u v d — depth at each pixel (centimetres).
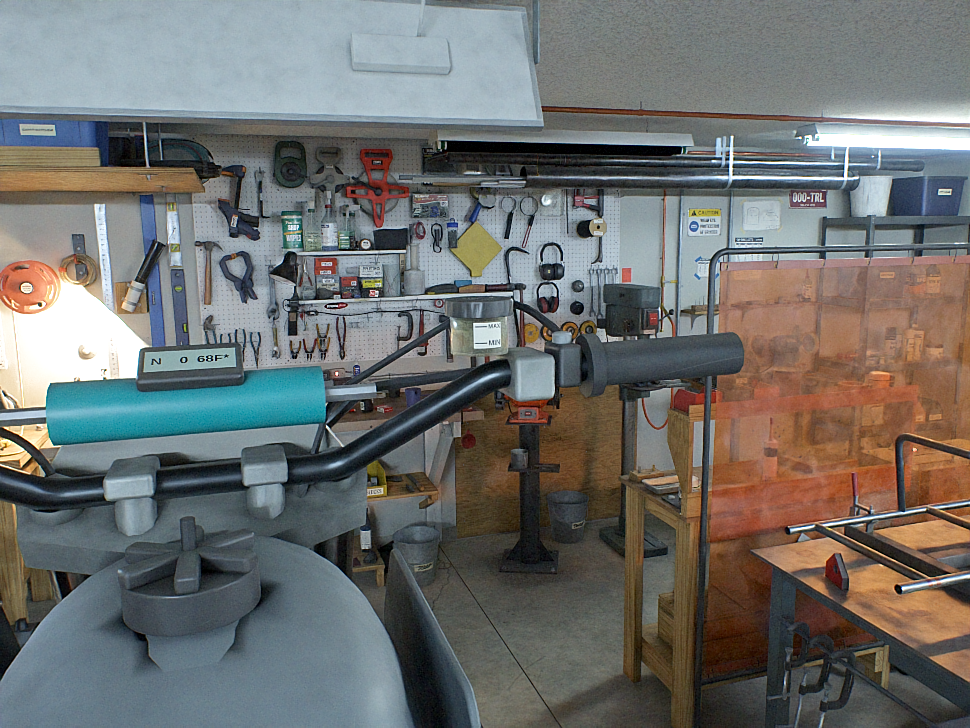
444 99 162.7
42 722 36.9
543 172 404.7
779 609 228.6
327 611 45.6
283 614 43.7
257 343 418.9
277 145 402.9
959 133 415.8
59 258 385.6
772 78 272.2
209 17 153.9
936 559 215.3
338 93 156.8
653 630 324.9
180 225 400.4
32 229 380.1
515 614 381.5
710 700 309.5
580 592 403.9
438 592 406.1
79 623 43.0
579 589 407.3
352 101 157.1
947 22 200.5
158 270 398.0
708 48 225.4
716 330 510.1
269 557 49.8
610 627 367.7
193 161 301.9
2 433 54.6
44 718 37.1
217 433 61.1
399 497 416.6
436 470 426.2
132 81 146.5
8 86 140.4
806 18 195.3
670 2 180.2
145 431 53.3
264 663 39.9
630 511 314.3
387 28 163.6
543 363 55.8
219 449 62.1
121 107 144.7
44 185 327.3
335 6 161.8
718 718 298.0
